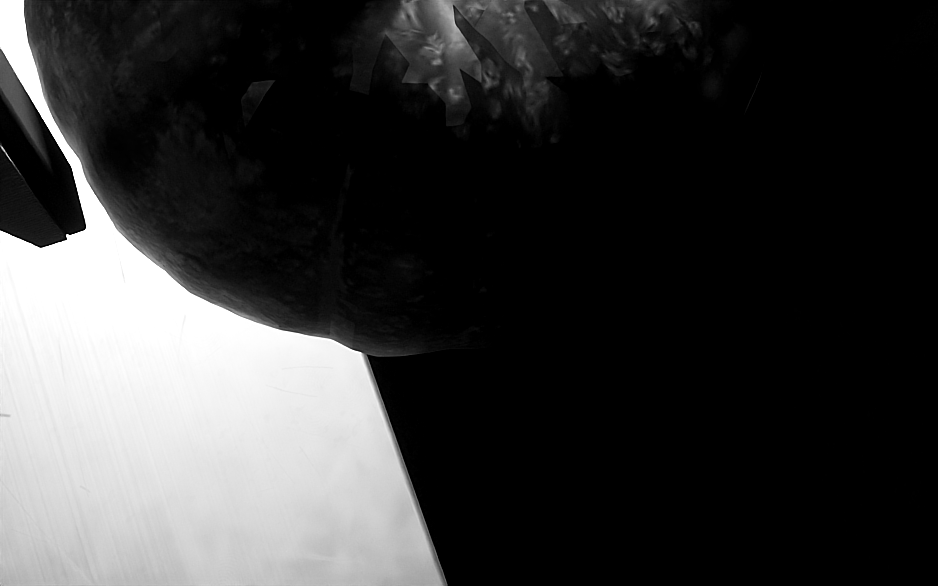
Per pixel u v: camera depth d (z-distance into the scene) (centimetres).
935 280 183.0
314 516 24.3
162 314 24.1
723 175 165.5
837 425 160.3
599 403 140.3
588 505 134.5
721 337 154.5
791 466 153.2
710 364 151.8
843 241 174.4
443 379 130.2
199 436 23.6
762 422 153.1
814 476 154.7
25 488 21.6
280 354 25.2
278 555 23.7
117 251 24.1
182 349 24.1
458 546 124.1
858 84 190.2
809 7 190.4
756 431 152.0
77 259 23.6
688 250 156.8
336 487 24.8
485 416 131.4
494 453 130.3
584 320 143.4
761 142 172.3
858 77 190.9
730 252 160.9
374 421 25.8
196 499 23.2
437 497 124.8
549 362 138.5
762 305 160.6
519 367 136.1
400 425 125.5
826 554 151.1
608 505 135.9
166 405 23.5
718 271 158.4
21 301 22.7
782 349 159.7
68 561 21.6
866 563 154.3
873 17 187.3
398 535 25.2
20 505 21.5
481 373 133.1
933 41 185.8
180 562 22.6
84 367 22.9
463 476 127.3
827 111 183.3
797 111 179.3
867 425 163.5
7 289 22.7
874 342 170.3
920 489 164.7
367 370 26.2
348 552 24.4
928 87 194.9
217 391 24.2
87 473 22.3
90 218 24.0
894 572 156.5
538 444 133.8
